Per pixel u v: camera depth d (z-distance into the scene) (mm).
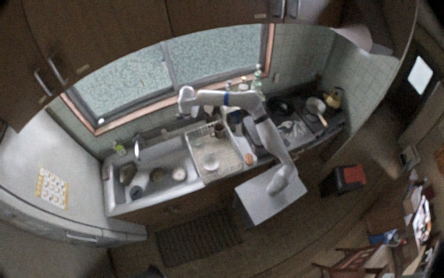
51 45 227
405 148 1544
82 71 360
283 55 1057
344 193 1415
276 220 1520
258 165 1061
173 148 1326
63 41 248
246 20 446
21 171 321
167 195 984
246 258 1329
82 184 832
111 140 1098
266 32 905
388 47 432
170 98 1080
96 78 775
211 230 1523
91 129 940
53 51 246
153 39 402
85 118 884
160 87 1054
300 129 1178
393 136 1857
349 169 1226
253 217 920
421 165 1080
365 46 437
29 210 300
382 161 1650
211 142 1180
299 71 1256
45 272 341
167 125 1205
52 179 551
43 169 496
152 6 315
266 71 1163
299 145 1107
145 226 1572
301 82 1392
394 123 2024
